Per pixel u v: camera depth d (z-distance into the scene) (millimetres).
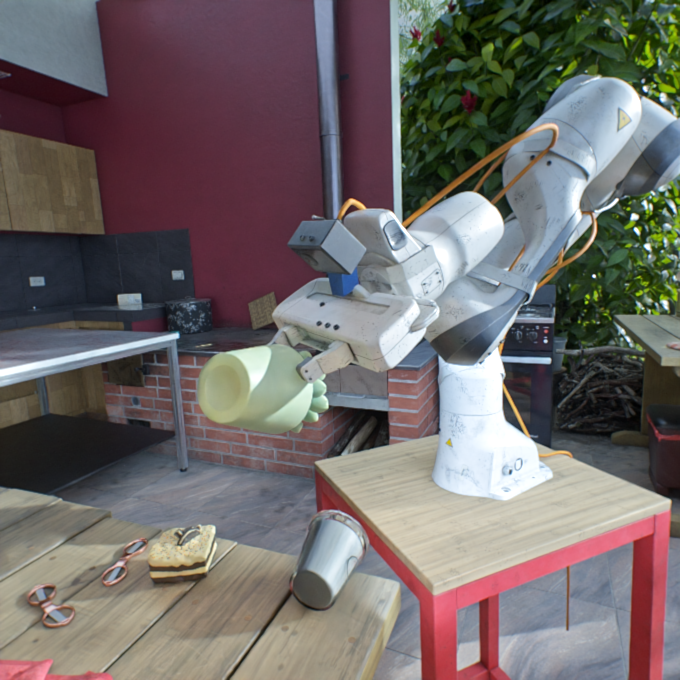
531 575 690
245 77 3398
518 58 3760
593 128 600
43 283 4043
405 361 2375
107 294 4300
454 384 833
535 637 1520
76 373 3727
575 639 1509
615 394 3079
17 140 3521
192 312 3502
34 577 685
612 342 4150
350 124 3141
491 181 4056
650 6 3772
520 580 682
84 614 607
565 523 743
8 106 3789
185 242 3846
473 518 765
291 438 2650
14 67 3353
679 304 2873
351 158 3175
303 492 2508
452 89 4015
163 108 3730
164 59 3652
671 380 2816
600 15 3268
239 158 3526
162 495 2549
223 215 3665
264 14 3264
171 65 3635
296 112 3283
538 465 903
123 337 2640
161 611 604
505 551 678
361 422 3100
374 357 416
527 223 633
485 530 731
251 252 3616
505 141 3869
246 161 3506
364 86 3064
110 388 3178
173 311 3499
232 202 3613
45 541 768
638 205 3840
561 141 596
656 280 4143
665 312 8786
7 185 3464
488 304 591
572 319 4757
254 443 2757
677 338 2236
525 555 678
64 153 3842
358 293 493
